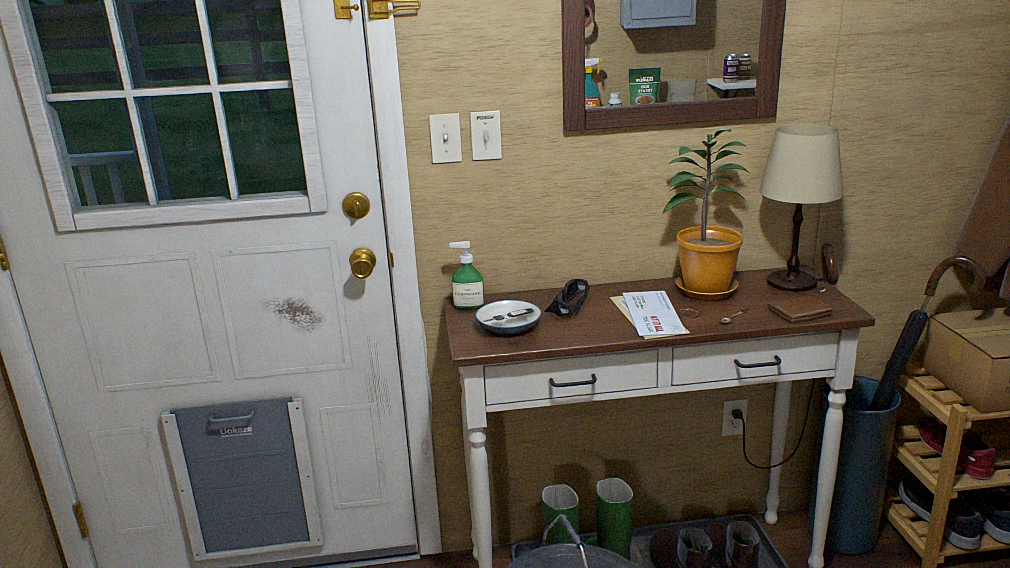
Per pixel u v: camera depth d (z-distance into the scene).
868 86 2.036
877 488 2.252
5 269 1.909
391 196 1.969
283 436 2.173
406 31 1.844
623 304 2.000
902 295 2.279
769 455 2.429
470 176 1.989
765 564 2.302
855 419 2.168
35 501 2.135
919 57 2.025
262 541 2.290
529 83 1.923
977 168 2.161
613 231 2.093
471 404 1.854
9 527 1.997
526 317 1.941
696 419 2.346
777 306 1.917
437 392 2.203
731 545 2.136
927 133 2.105
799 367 1.937
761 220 2.136
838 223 2.169
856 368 2.352
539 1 1.857
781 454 2.367
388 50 1.840
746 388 2.328
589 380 1.841
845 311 1.920
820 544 2.160
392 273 2.046
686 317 1.921
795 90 2.015
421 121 1.924
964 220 2.215
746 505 2.489
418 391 2.177
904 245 2.220
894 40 2.001
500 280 2.103
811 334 1.908
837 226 2.172
